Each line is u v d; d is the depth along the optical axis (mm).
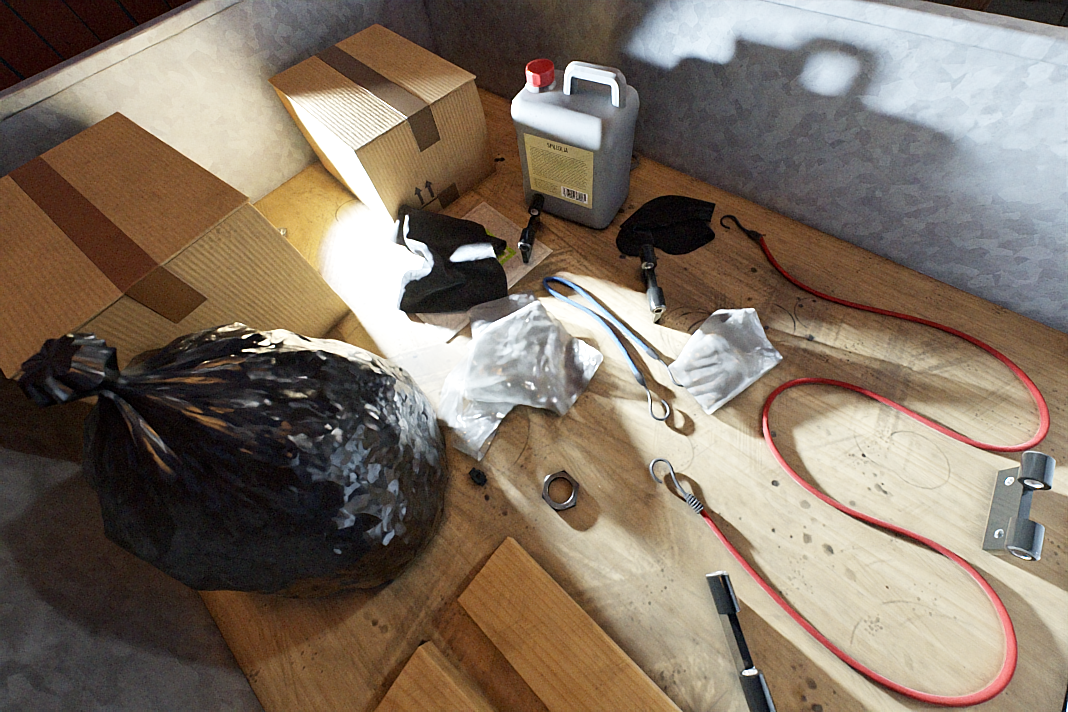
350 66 766
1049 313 580
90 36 1248
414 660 441
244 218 518
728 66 627
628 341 647
